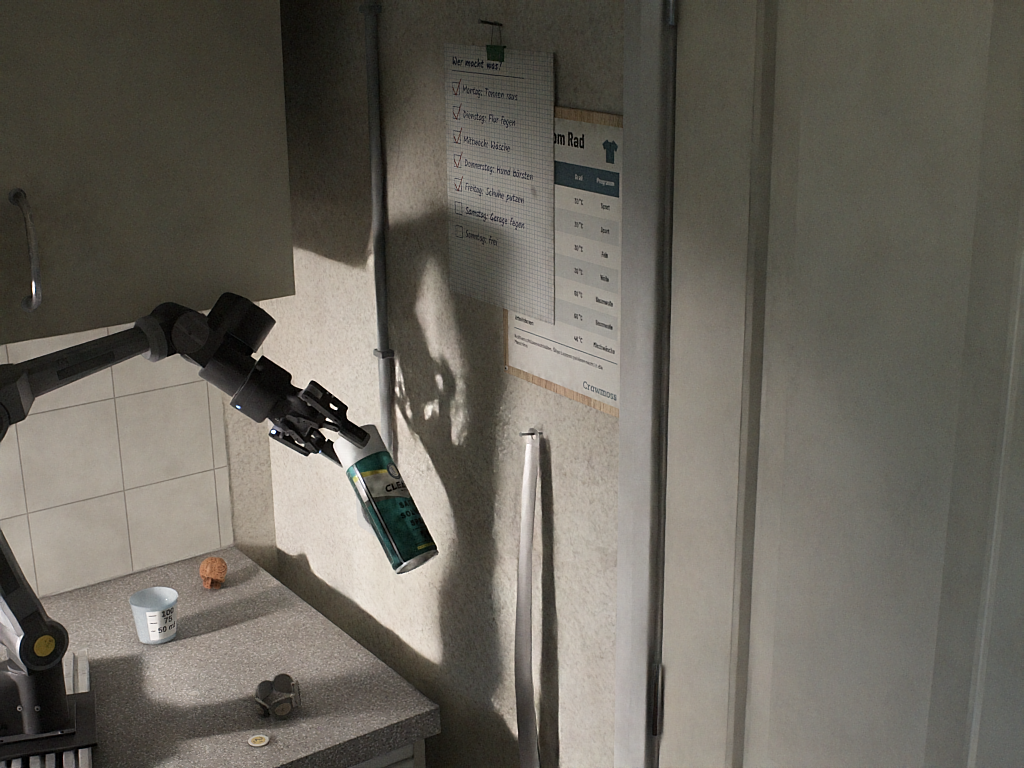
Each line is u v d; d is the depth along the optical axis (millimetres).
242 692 1814
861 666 1272
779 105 1236
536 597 1688
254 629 1981
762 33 1224
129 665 1883
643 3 1315
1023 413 1073
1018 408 1076
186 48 1669
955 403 1130
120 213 1670
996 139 1054
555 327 1540
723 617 1413
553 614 1665
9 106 1562
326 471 2100
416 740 1769
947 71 1075
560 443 1586
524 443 1647
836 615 1286
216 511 2224
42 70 1574
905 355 1163
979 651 1166
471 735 1887
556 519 1622
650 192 1362
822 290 1226
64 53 1584
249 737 1710
